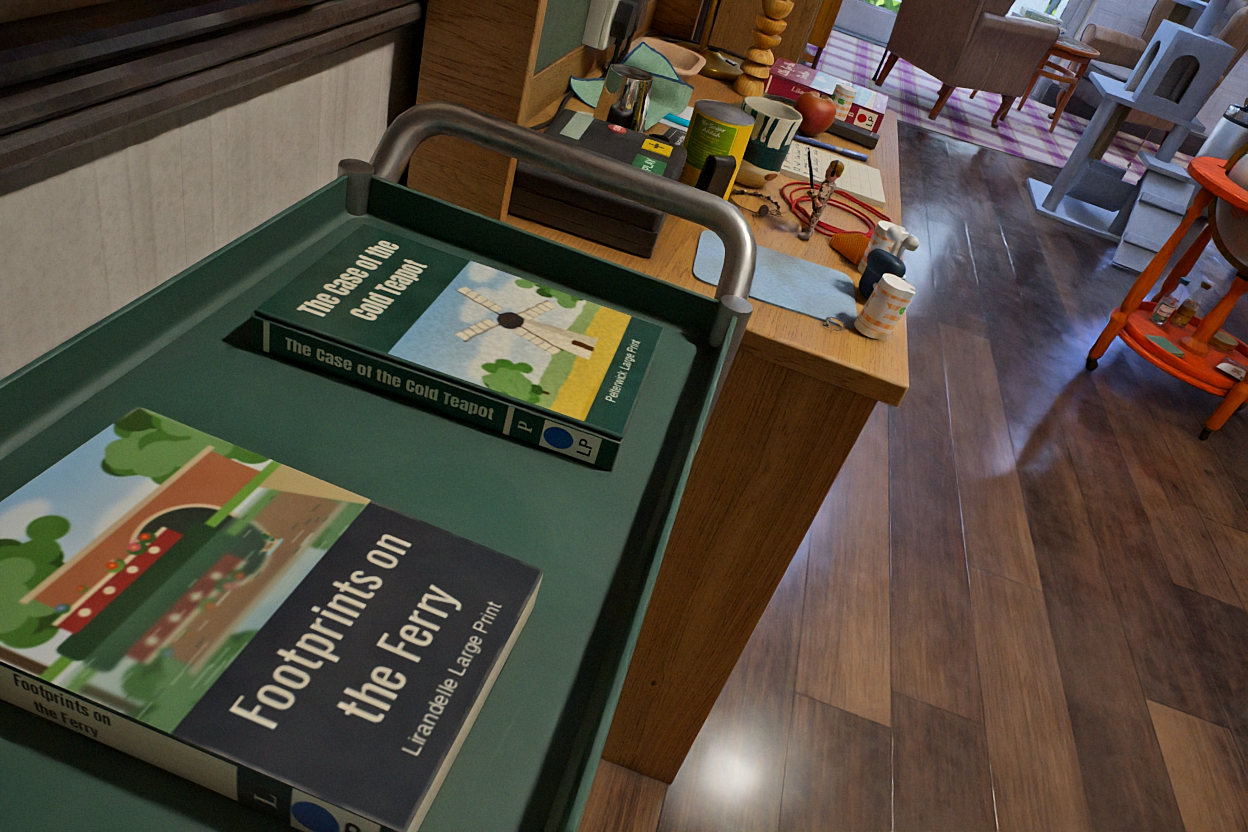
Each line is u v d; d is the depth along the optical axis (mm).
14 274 462
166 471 370
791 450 927
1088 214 4381
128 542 337
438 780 309
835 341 881
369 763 295
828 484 940
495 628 352
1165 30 3880
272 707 301
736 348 635
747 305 621
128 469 365
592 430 480
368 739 301
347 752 295
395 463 449
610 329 563
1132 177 5396
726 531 1009
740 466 954
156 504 355
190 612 321
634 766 1297
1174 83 4073
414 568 365
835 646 1616
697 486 983
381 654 329
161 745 289
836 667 1576
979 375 2666
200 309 501
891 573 1822
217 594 330
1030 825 1420
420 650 335
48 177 460
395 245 574
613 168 655
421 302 528
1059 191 4181
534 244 630
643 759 1282
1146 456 2545
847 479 2046
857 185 1270
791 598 1684
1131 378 2962
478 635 347
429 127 663
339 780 287
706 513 1001
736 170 1075
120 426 383
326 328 482
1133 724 1666
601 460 487
